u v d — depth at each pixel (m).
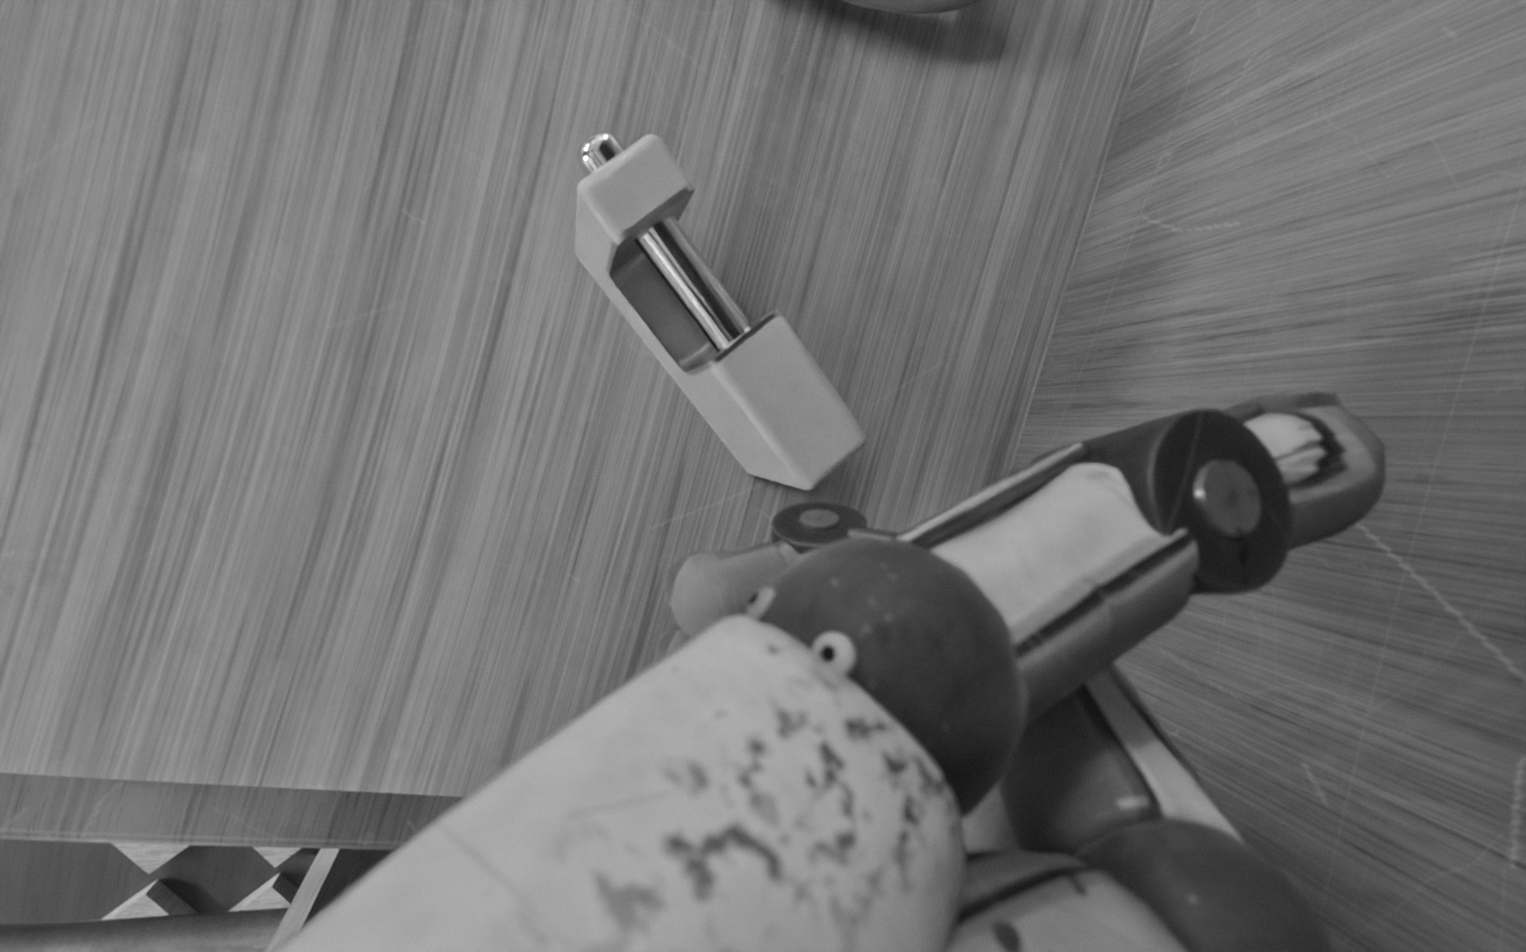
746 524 0.192
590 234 0.140
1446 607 0.112
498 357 0.168
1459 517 0.113
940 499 0.210
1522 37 0.123
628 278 0.156
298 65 0.152
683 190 0.130
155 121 0.146
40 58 0.140
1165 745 0.056
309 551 0.161
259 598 0.159
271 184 0.152
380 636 0.167
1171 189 0.186
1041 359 0.216
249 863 0.531
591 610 0.181
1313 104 0.155
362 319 0.159
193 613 0.155
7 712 0.148
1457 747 0.107
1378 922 0.110
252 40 0.149
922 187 0.198
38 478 0.146
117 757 0.154
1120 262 0.195
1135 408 0.176
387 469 0.163
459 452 0.168
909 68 0.193
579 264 0.172
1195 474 0.051
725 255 0.183
